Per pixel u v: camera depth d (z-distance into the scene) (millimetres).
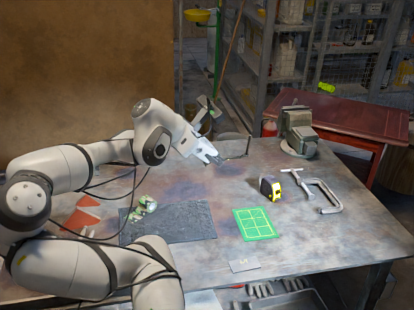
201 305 1213
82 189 902
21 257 711
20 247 733
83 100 2792
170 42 2701
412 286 2329
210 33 4973
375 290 1520
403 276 2393
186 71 5445
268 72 3394
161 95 2899
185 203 1540
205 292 1256
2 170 3247
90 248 782
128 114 2930
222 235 1396
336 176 1740
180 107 2976
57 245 747
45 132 2870
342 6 4952
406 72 3823
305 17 4576
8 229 700
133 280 838
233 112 4341
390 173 3137
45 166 807
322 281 2342
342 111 2678
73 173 845
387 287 1519
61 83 2698
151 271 828
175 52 6188
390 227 1459
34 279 711
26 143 2883
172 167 1765
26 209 688
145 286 801
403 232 1437
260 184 1671
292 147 1893
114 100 2849
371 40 3585
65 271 728
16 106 2720
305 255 1325
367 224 1470
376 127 2483
